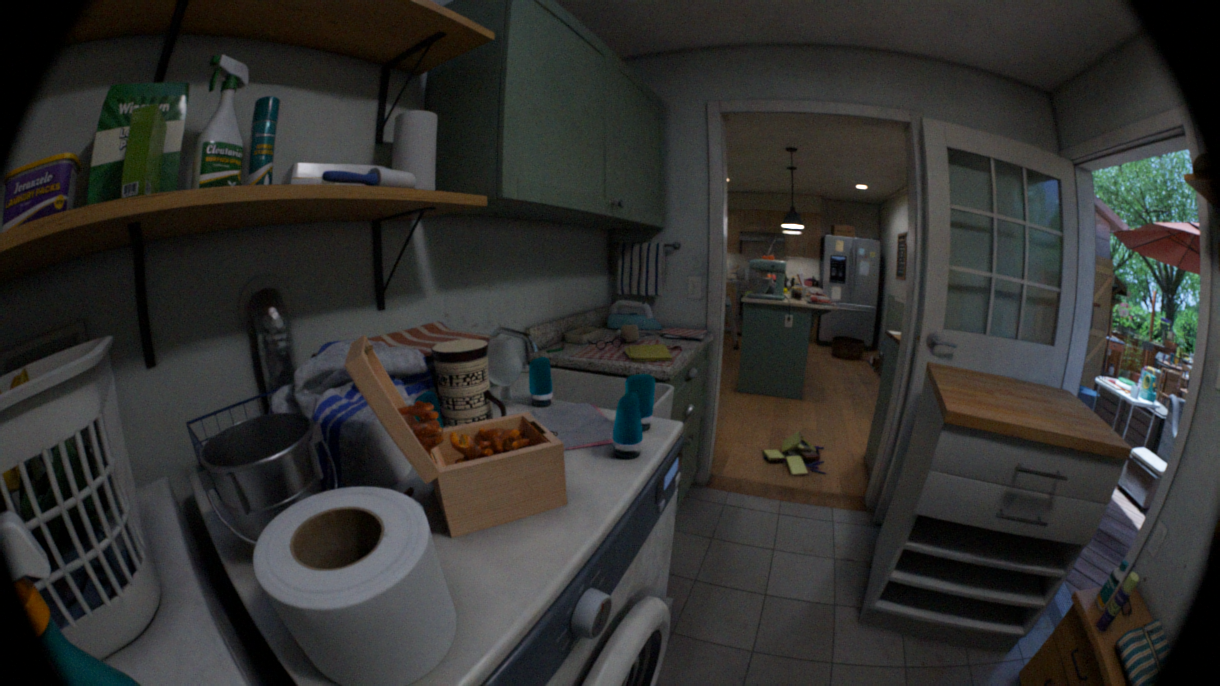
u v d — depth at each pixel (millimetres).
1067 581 758
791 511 1893
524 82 862
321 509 261
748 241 6530
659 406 1146
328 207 576
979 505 771
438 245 1091
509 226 1373
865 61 1278
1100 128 471
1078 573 746
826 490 2044
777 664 1012
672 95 1758
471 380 631
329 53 600
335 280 800
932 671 764
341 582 191
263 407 652
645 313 1991
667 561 785
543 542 402
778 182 4993
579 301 1905
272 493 273
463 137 880
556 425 698
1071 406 708
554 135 1024
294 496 296
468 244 1204
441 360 612
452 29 655
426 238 1044
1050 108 793
